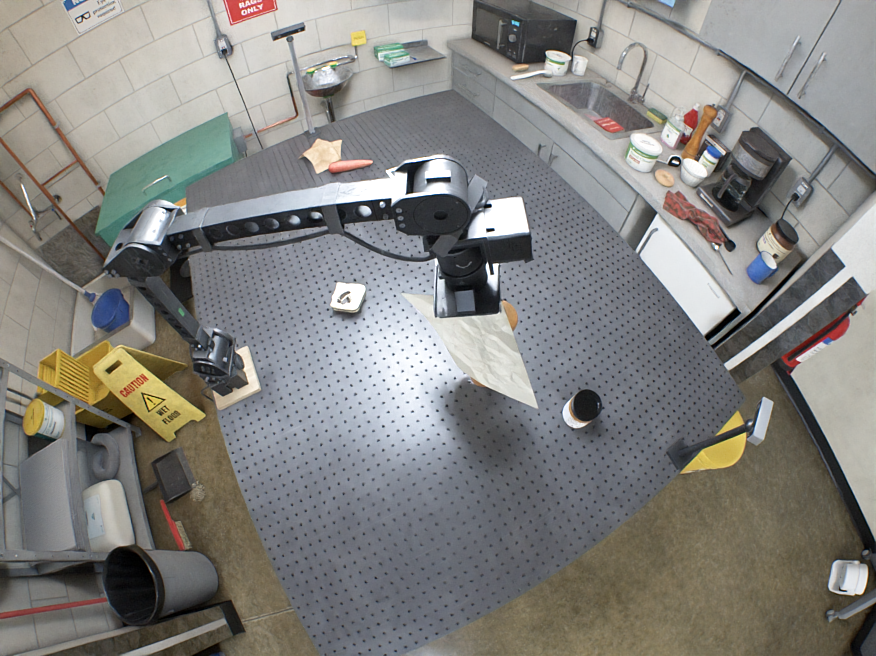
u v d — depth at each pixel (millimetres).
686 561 1325
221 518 1437
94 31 837
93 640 538
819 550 1206
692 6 967
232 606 1221
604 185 1438
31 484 861
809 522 1305
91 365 1512
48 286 1473
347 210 373
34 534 764
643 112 1497
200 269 1053
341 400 858
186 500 1460
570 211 1159
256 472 766
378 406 853
